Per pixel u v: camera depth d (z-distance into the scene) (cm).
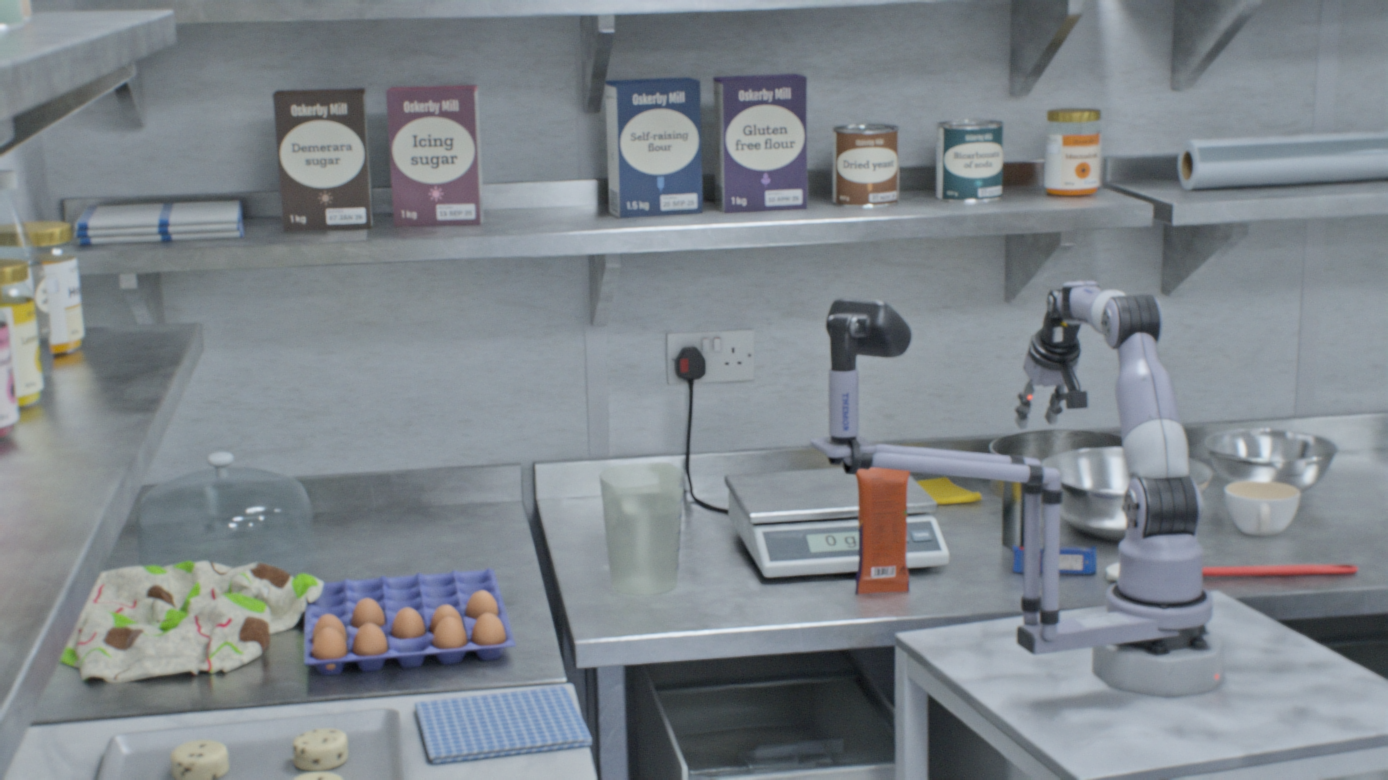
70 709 235.0
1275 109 323.1
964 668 235.2
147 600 260.9
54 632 122.4
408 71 301.6
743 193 294.6
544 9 273.0
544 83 305.0
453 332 312.1
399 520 308.4
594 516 307.9
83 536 138.9
